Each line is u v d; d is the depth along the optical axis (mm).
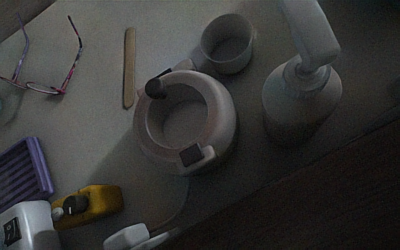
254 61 310
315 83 151
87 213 271
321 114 173
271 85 185
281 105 178
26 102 436
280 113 181
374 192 137
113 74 386
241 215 157
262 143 284
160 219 305
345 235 137
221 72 315
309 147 266
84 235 337
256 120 292
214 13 347
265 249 148
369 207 136
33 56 457
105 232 327
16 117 436
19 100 443
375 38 270
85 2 443
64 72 423
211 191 292
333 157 147
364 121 255
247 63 309
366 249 133
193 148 223
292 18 130
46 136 403
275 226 149
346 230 137
